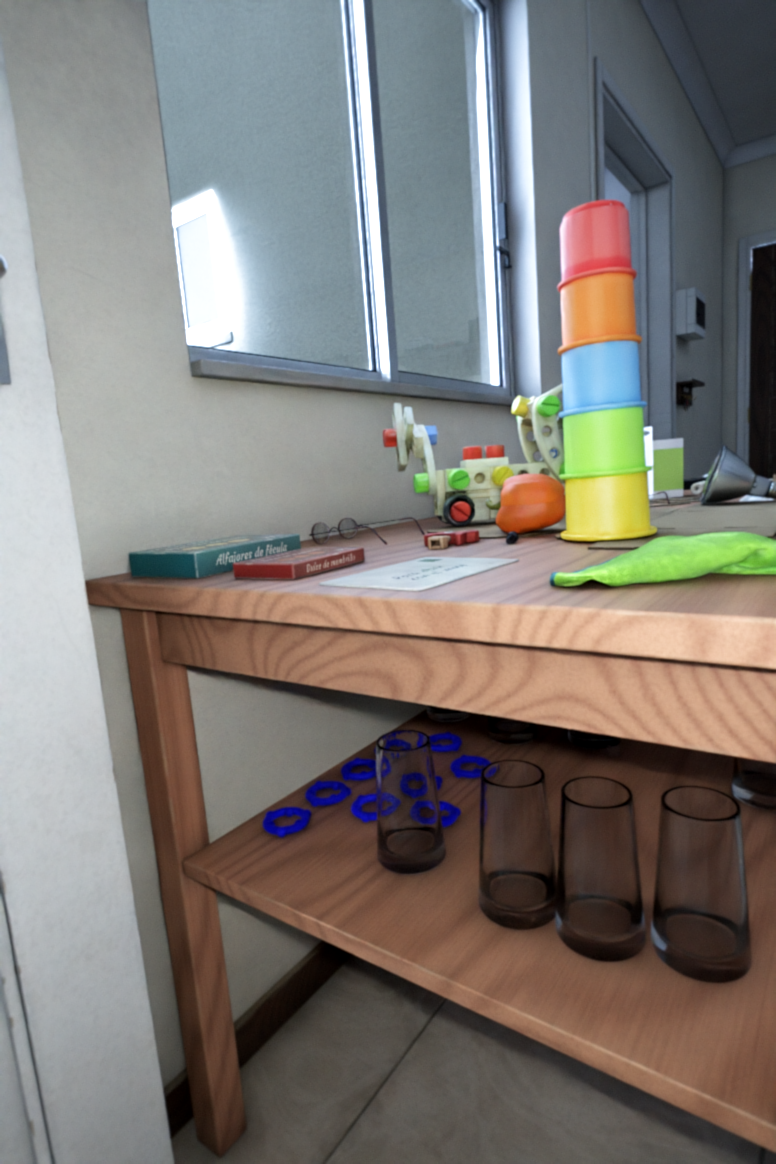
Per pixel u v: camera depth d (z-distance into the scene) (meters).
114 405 0.776
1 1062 0.542
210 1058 0.819
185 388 0.857
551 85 1.797
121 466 0.786
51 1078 0.566
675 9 2.594
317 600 0.528
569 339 0.695
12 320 0.523
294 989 1.054
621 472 0.679
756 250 3.904
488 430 1.560
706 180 3.538
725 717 0.399
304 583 0.586
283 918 0.677
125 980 0.625
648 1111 0.856
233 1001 0.960
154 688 0.736
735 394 4.110
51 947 0.563
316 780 0.951
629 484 0.687
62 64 0.713
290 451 1.018
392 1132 0.855
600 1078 0.907
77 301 0.735
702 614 0.361
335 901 0.674
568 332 0.695
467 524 1.050
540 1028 0.510
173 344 0.840
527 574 0.539
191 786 0.781
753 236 3.902
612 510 0.691
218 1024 0.827
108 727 0.783
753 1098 0.435
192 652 0.705
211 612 0.610
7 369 0.517
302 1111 0.894
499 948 0.589
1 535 0.520
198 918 0.796
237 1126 0.859
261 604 0.568
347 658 0.574
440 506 1.020
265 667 0.639
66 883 0.573
